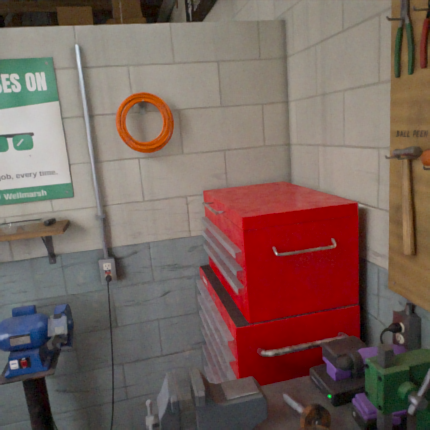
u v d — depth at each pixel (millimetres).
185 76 1755
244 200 1500
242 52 1790
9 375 1579
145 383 1988
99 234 1801
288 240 1275
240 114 1840
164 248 1880
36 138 1665
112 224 1806
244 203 1442
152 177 1806
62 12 4873
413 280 1143
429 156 962
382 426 862
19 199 1695
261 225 1245
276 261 1279
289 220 1263
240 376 1323
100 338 1893
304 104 1718
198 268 1936
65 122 1683
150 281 1895
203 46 1748
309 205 1316
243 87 1820
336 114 1474
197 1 3464
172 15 4932
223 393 1043
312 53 1594
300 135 1794
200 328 1998
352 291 1364
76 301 1835
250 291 1279
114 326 1897
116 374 1945
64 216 1753
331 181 1571
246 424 1025
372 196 1317
